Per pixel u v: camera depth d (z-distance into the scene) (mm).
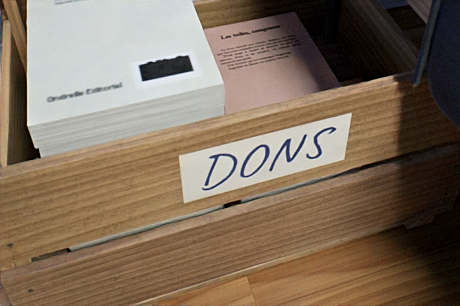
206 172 408
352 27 704
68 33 461
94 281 442
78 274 430
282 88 573
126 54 443
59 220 387
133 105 403
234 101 557
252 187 437
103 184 380
